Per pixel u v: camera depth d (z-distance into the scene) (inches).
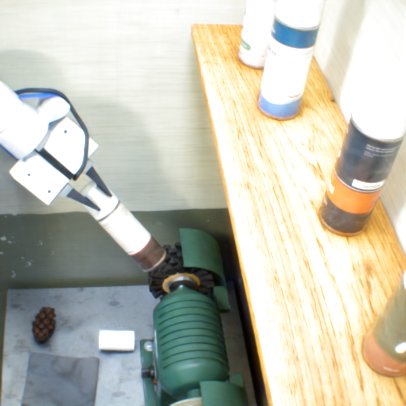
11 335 47.75
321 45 30.61
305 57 24.68
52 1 31.79
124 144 40.84
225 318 51.40
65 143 33.41
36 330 46.60
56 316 49.67
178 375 37.70
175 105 38.87
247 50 29.44
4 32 32.77
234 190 23.64
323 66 30.52
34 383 44.66
